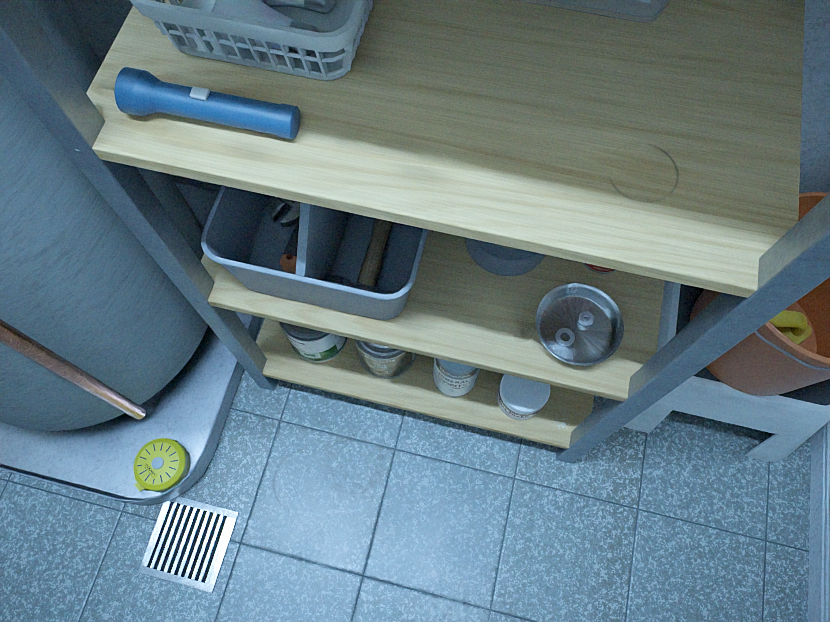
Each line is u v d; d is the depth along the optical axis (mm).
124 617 1155
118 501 1228
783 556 1187
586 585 1171
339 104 582
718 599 1161
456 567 1183
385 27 615
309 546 1197
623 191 547
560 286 849
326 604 1161
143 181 659
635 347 854
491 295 882
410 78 592
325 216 795
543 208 542
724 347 619
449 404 1172
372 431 1275
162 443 1226
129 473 1244
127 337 1019
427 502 1225
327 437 1271
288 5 605
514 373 846
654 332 861
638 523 1210
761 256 520
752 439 1266
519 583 1172
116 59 602
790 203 542
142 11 546
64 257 809
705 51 603
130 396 1153
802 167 979
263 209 924
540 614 1154
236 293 885
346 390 1183
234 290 886
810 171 983
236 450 1263
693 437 1268
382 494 1231
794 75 592
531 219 538
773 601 1160
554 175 553
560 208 541
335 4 621
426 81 591
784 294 506
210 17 529
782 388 1008
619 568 1181
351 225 919
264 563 1187
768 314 541
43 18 690
